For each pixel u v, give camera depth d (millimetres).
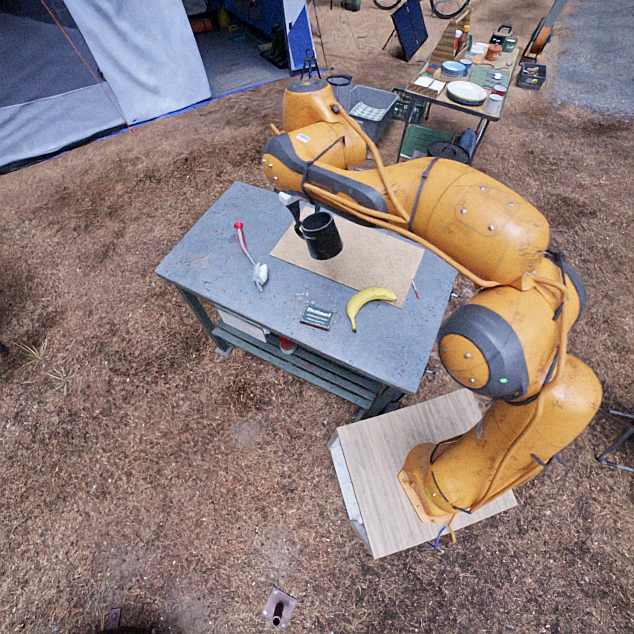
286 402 1553
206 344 1707
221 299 950
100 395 1574
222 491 1358
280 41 3338
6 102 2327
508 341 276
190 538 1257
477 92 1641
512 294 303
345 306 929
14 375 1629
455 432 849
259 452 1442
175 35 2441
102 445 1450
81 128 2645
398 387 826
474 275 317
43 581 1179
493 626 1079
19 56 2205
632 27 3743
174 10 2326
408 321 902
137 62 2505
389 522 746
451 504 453
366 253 1013
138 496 1339
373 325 898
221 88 3126
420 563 1187
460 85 1670
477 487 433
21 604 1151
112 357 1678
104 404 1551
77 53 2306
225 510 1317
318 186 409
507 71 1839
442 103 1639
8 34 2129
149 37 2423
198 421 1513
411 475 755
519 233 267
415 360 846
